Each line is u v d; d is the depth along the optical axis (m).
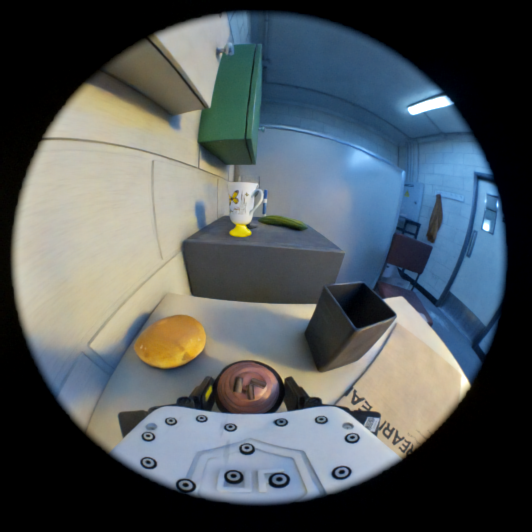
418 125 0.590
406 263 0.671
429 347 0.101
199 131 0.265
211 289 0.355
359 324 0.153
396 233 0.667
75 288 0.061
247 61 0.148
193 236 0.335
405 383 0.073
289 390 0.082
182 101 0.117
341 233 0.942
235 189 0.293
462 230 0.558
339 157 0.710
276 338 0.183
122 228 0.131
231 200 0.312
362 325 0.147
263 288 0.350
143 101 0.077
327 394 0.102
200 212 0.401
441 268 0.963
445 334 0.529
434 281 1.078
